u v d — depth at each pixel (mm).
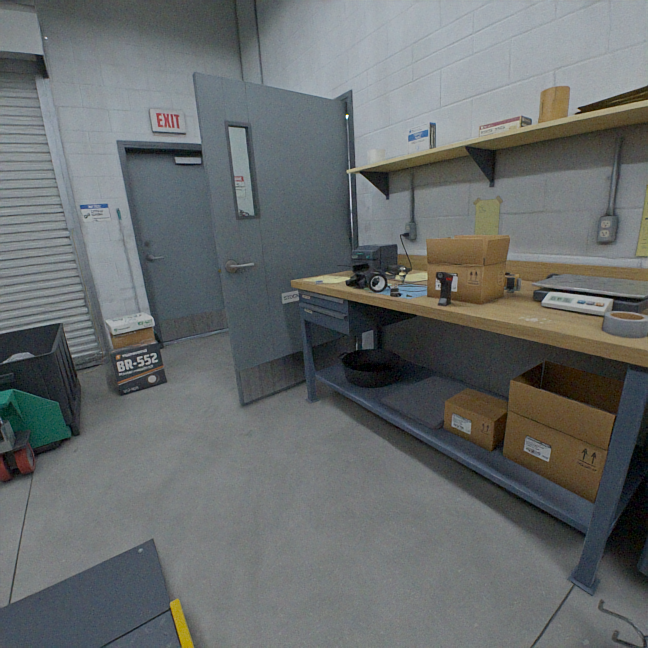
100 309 3388
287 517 1470
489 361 2005
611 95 1272
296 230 2429
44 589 1176
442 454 1799
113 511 1545
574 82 1361
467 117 1781
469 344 2095
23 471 1769
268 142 2168
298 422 2196
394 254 2288
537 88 1480
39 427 1966
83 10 2794
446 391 1997
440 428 1693
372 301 1608
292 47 2863
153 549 1330
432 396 1953
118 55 3021
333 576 1198
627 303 1052
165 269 3811
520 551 1228
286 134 2236
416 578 1168
